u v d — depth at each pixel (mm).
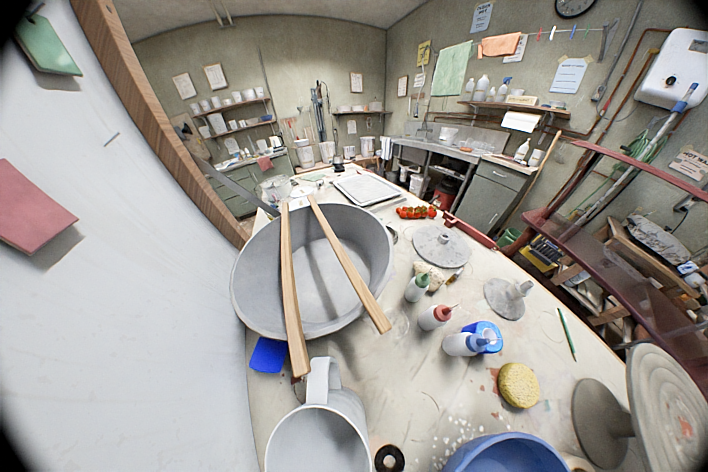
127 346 53
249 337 224
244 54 997
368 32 1307
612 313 387
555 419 85
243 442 95
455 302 261
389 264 212
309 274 331
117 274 64
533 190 968
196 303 152
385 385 173
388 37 1394
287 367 192
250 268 253
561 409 90
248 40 909
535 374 140
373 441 120
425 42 1075
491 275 297
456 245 360
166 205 142
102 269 52
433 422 130
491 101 860
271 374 182
